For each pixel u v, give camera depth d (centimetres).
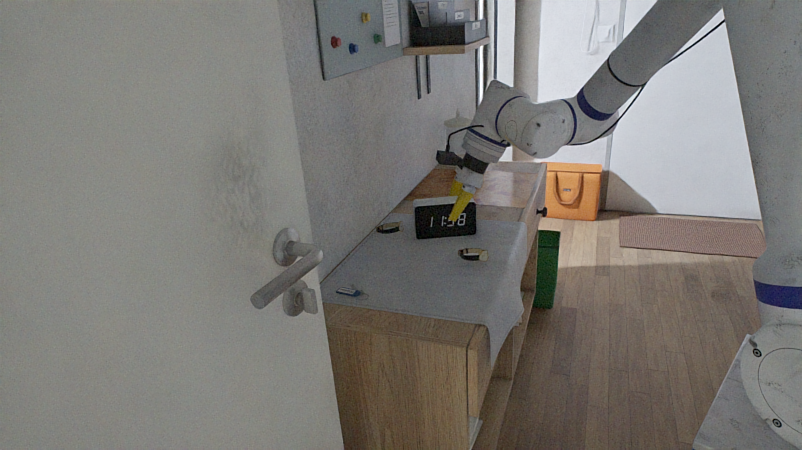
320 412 82.1
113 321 47.6
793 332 57.7
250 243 62.6
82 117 42.7
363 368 97.1
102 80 43.8
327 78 105.5
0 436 40.1
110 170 45.4
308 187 103.9
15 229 39.2
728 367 196.8
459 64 203.5
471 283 106.7
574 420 177.2
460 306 99.0
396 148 147.5
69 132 41.9
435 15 147.6
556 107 107.2
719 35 283.5
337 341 96.5
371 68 127.1
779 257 59.8
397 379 95.3
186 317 55.2
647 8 289.6
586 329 224.3
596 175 315.1
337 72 109.3
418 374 93.1
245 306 63.3
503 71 319.7
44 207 40.9
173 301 53.4
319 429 82.4
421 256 119.4
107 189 45.4
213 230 57.1
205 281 57.0
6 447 40.6
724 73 289.8
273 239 66.4
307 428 79.2
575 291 253.2
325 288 108.5
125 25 45.0
